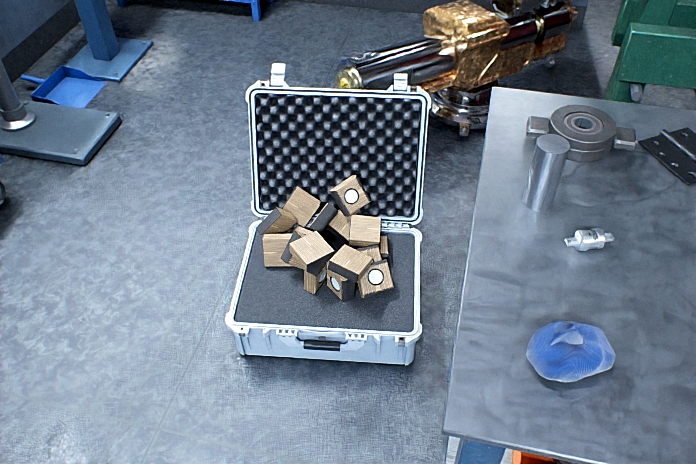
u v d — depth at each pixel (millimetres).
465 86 2399
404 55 2180
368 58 2122
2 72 2354
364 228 1820
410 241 1895
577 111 1040
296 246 1704
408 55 2186
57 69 2768
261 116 1833
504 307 812
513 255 874
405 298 1745
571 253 875
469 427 697
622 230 905
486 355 762
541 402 718
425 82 2273
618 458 671
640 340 774
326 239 1905
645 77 1405
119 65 2861
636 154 1024
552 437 688
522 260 867
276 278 1800
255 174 1897
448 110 2496
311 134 1858
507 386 732
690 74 1376
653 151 1019
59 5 3026
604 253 875
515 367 750
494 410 711
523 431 694
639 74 1403
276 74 1801
